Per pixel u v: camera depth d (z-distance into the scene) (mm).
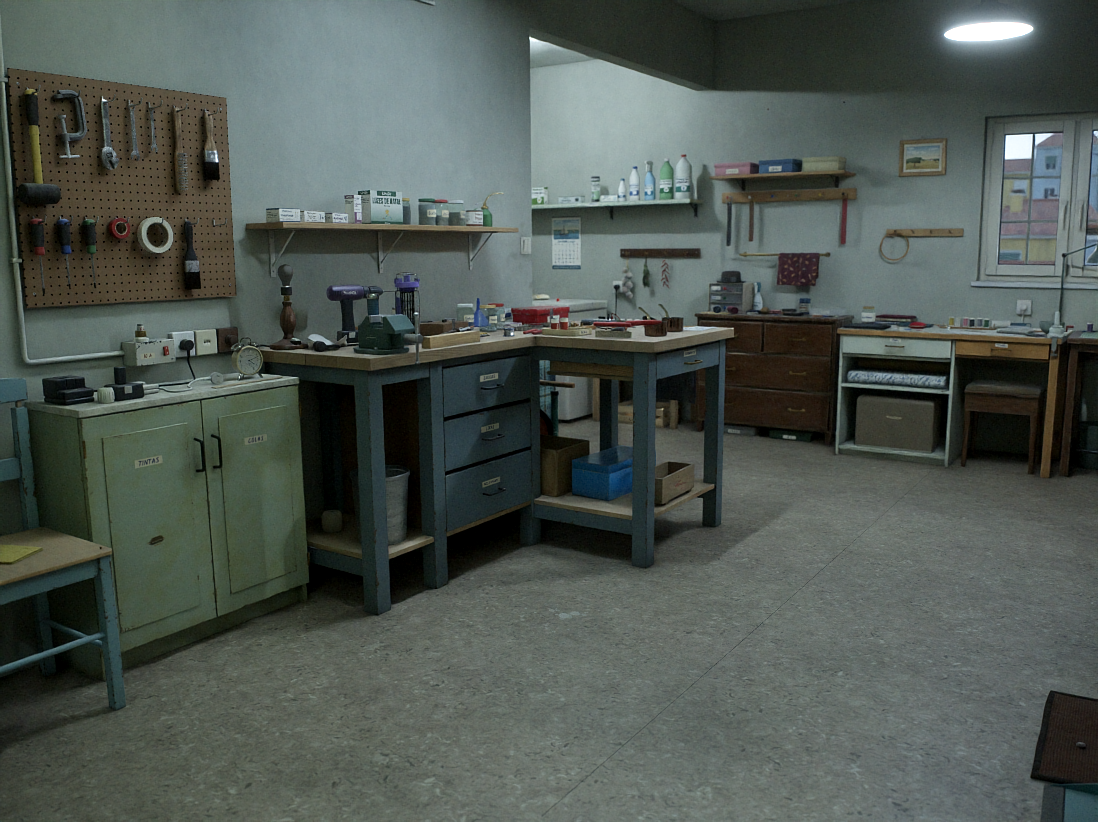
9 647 2697
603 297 7057
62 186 2692
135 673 2720
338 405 3623
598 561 3716
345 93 3604
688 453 5685
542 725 2423
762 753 2273
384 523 3155
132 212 2887
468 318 3990
